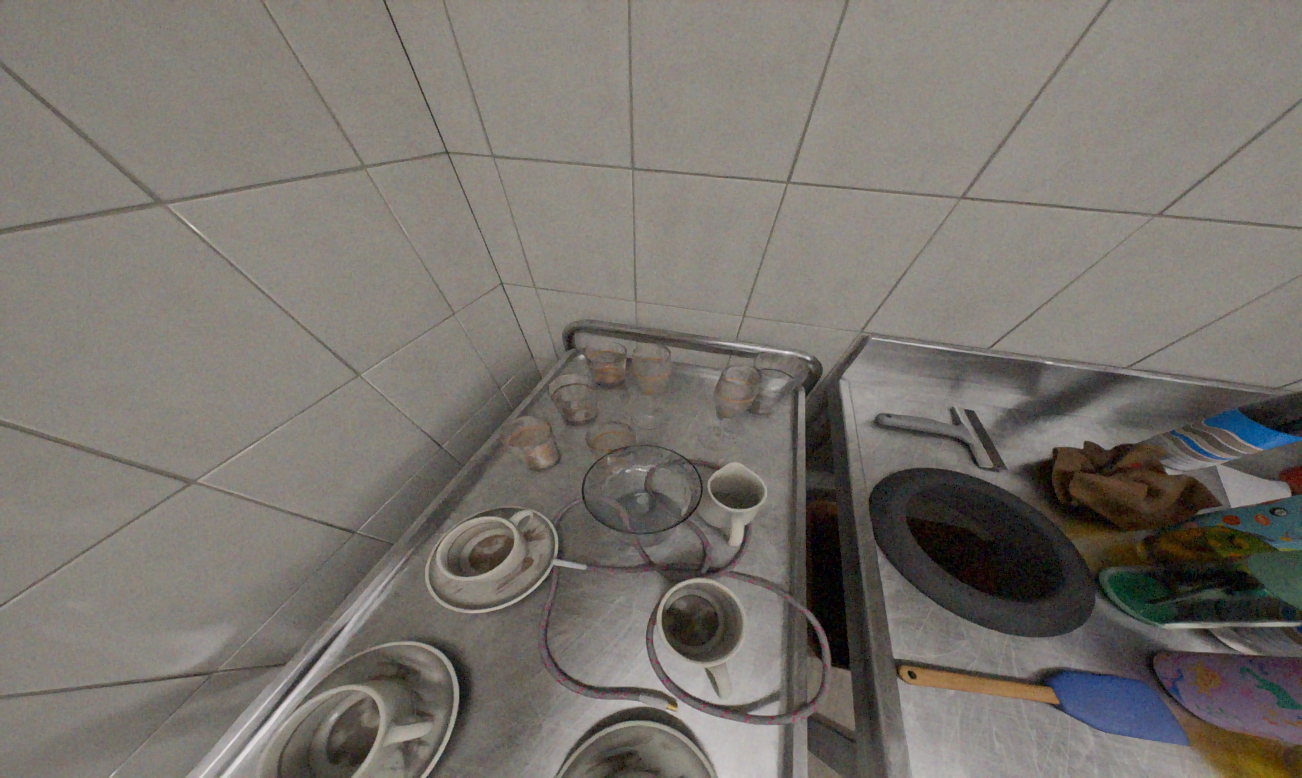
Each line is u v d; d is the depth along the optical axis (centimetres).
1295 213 36.8
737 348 63.8
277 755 26.0
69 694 30.5
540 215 55.3
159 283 28.8
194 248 30.0
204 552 36.6
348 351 44.8
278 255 35.5
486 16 37.2
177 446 32.5
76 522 28.2
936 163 39.5
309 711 28.0
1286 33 28.0
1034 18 30.0
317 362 41.7
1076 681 34.2
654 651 35.6
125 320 27.7
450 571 35.8
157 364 29.9
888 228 46.2
